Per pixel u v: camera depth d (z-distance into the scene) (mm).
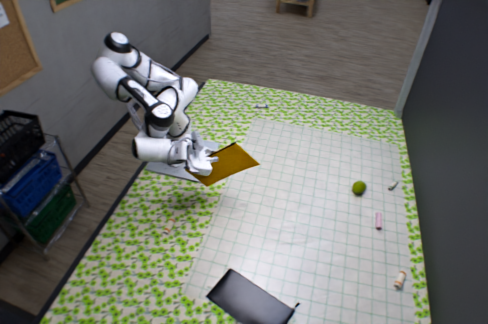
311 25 5537
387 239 1251
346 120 1868
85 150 2675
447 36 1331
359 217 1336
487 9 991
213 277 1119
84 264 1128
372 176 1523
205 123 1803
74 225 2249
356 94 3759
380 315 1017
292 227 1293
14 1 1675
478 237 839
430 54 1531
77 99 2443
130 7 2823
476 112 984
